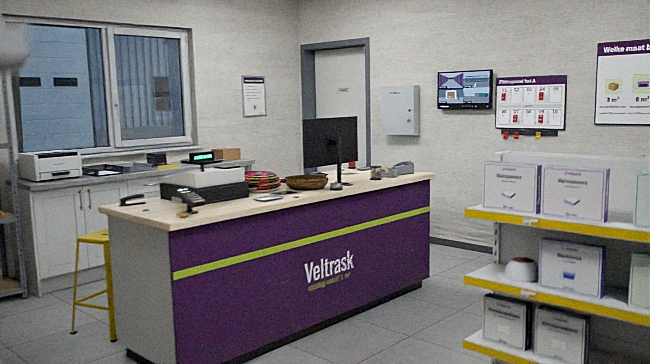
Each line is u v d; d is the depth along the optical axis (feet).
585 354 7.576
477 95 17.846
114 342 12.251
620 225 7.020
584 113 15.915
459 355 11.282
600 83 15.491
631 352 7.768
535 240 8.512
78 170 15.941
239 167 11.724
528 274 8.068
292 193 12.109
